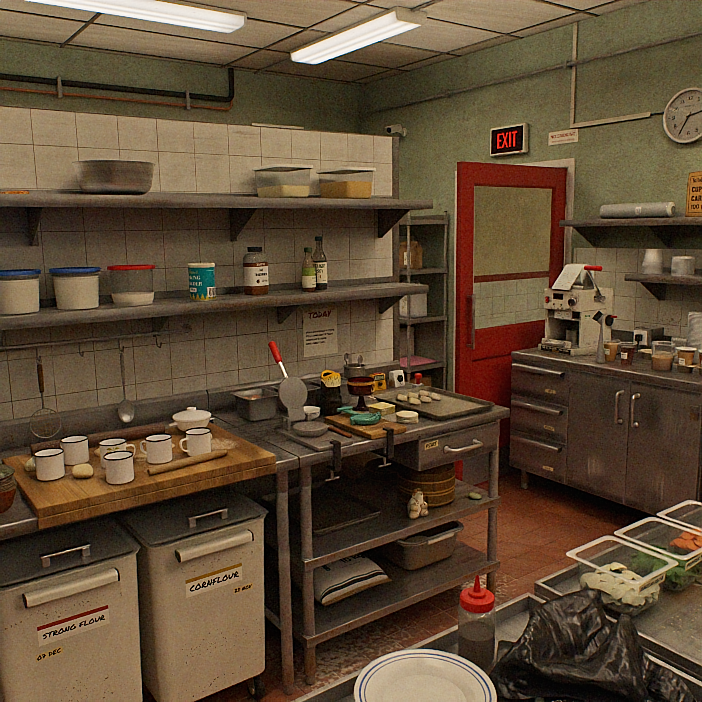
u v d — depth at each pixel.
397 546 3.039
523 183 4.464
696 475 3.483
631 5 4.208
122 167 2.391
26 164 2.487
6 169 2.452
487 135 5.256
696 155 4.002
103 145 2.630
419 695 1.156
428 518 2.855
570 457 4.097
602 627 1.355
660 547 1.667
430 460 2.768
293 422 2.831
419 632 2.934
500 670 1.226
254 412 2.831
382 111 6.215
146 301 2.583
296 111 6.106
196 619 2.301
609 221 4.165
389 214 3.339
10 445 2.545
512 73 5.001
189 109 5.551
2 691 2.020
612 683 1.185
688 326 3.820
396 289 3.197
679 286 4.171
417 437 2.710
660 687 1.205
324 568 2.848
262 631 2.469
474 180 4.191
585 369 3.943
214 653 2.361
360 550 2.639
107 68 5.154
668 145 4.129
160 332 2.790
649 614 1.468
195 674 2.330
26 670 2.002
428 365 5.748
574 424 4.048
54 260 2.582
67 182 2.574
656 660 1.279
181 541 2.218
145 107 5.350
